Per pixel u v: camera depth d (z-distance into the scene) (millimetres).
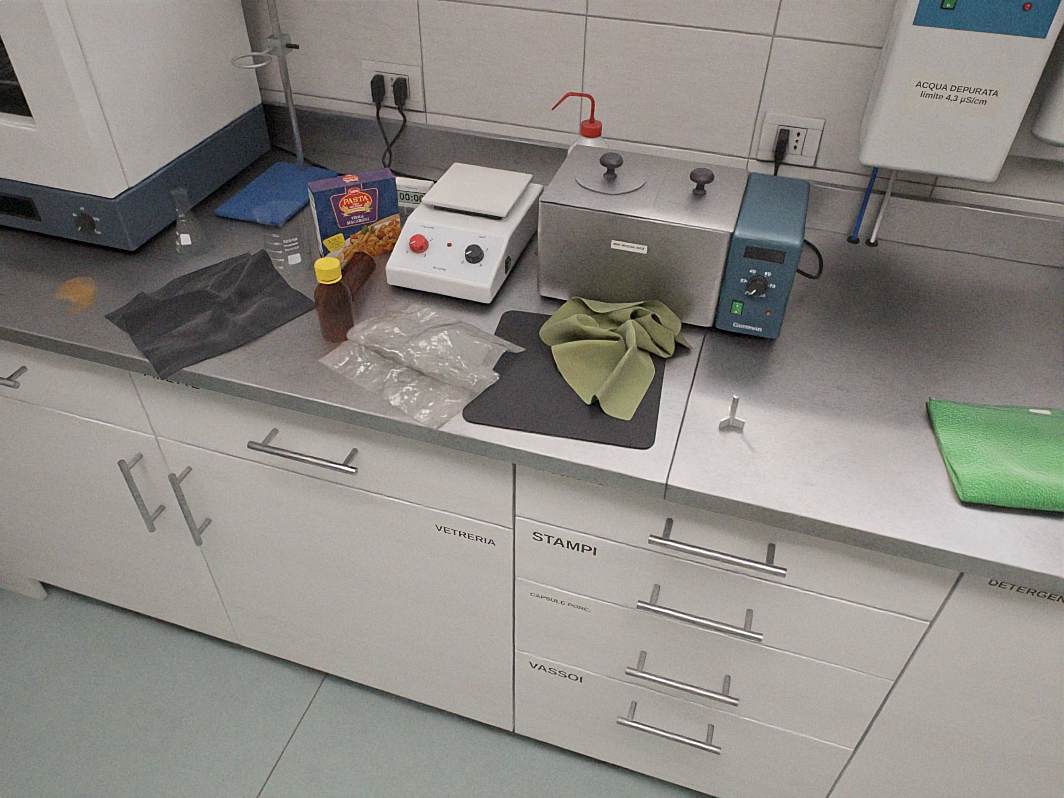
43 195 1261
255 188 1456
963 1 1017
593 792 1552
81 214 1254
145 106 1240
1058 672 986
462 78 1447
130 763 1581
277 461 1213
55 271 1263
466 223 1240
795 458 975
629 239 1105
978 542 881
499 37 1380
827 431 1012
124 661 1746
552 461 977
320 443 1153
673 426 1015
